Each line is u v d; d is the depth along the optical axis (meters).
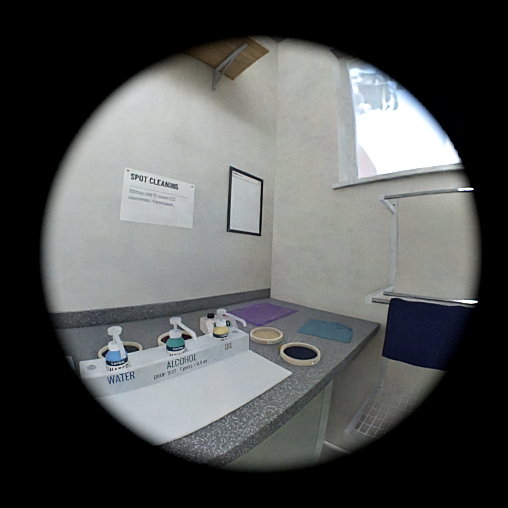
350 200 0.935
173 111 0.797
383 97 0.912
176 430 0.250
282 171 1.252
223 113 0.988
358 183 0.888
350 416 0.870
